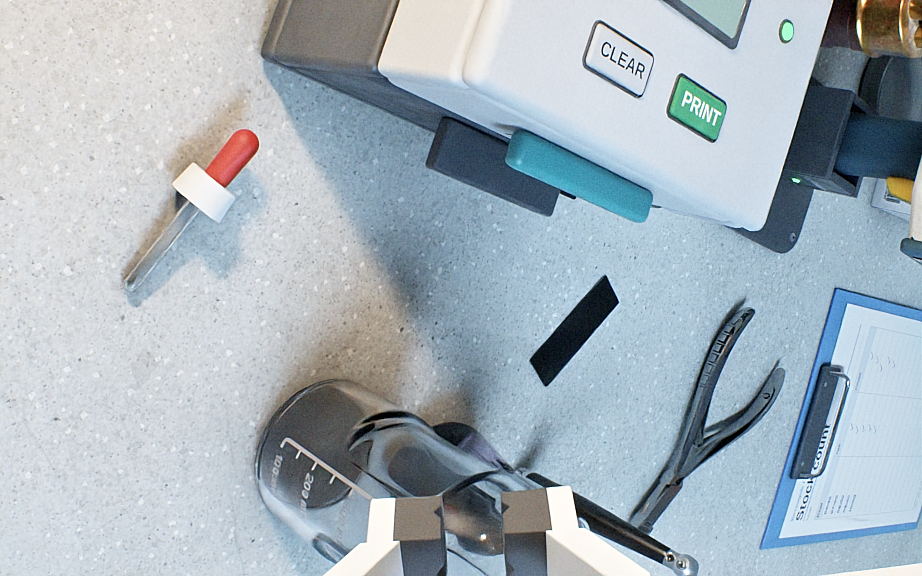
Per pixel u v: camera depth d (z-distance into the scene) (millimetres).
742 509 858
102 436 476
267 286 516
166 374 491
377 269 557
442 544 208
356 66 419
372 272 556
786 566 936
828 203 833
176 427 501
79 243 447
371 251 552
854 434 952
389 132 541
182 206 476
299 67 472
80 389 463
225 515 531
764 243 772
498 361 631
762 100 478
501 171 492
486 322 617
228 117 480
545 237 632
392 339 575
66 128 431
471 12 376
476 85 371
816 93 724
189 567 523
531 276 632
